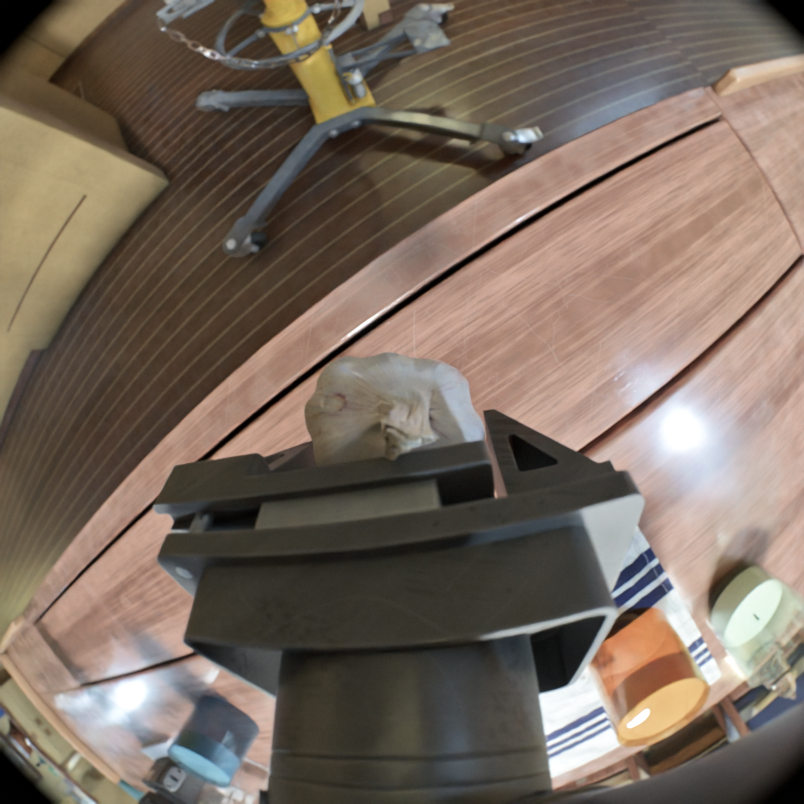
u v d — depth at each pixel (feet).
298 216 3.433
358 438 0.364
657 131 0.585
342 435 0.369
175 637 0.880
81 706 1.165
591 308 0.662
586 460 0.344
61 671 1.109
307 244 3.464
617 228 0.634
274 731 0.169
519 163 3.172
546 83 2.982
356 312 0.704
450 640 0.175
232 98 2.979
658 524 0.703
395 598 0.202
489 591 0.194
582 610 0.170
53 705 1.316
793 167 0.526
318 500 0.272
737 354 0.637
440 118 2.876
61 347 3.932
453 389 0.390
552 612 0.174
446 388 0.384
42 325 3.508
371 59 2.364
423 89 3.127
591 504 0.210
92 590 0.907
